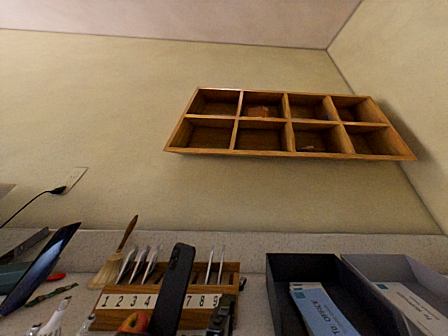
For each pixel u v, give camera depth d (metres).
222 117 0.761
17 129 0.845
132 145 0.821
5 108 0.941
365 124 0.790
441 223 0.641
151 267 0.401
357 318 0.359
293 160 0.820
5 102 0.974
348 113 1.097
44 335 0.262
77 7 1.451
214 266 0.428
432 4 0.767
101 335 0.310
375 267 0.499
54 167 0.718
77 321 0.335
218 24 1.579
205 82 1.257
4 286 0.398
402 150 0.712
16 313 0.348
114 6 1.430
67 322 0.332
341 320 0.341
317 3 1.343
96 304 0.340
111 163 0.747
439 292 0.429
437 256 0.559
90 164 0.738
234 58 1.577
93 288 0.418
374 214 0.665
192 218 0.615
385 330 0.322
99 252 0.511
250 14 1.462
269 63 1.549
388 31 1.009
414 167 0.766
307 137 0.926
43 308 0.361
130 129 0.892
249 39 1.755
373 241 0.578
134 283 0.372
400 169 0.822
